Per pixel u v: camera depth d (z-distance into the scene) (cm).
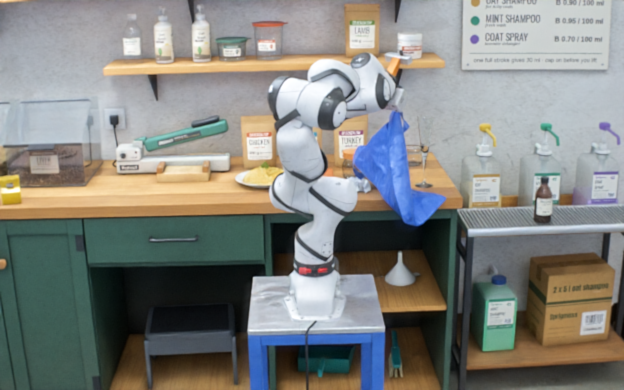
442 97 342.7
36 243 290.7
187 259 293.8
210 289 361.8
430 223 338.0
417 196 290.6
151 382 321.1
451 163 351.1
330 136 345.7
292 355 347.5
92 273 300.2
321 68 224.7
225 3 328.2
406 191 273.9
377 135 287.2
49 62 331.9
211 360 343.9
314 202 240.8
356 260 349.5
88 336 301.2
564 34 335.1
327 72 223.4
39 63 331.9
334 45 334.8
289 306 250.1
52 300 297.3
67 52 331.1
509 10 331.5
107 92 336.6
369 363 280.6
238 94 339.1
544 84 342.6
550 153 329.2
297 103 219.3
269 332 237.7
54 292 296.4
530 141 349.6
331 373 332.8
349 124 324.3
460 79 340.7
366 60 254.7
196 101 339.2
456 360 331.7
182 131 319.7
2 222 287.2
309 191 240.5
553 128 348.3
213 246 292.8
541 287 335.5
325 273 247.0
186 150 345.0
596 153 331.7
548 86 342.9
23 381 305.9
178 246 292.3
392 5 330.9
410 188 276.2
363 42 319.5
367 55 256.0
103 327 315.0
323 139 345.9
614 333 344.7
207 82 337.1
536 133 348.6
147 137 342.8
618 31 337.0
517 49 336.3
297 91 219.7
